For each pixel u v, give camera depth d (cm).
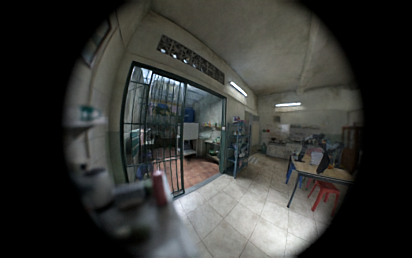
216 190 129.4
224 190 129.5
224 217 76.0
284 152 253.7
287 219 56.0
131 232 12.0
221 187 137.9
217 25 90.7
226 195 116.8
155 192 29.6
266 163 236.7
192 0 51.0
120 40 35.3
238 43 124.1
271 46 113.1
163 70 86.5
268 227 54.0
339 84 117.4
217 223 67.7
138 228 14.5
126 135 98.3
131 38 49.8
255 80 253.9
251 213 78.1
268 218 65.5
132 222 17.1
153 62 75.4
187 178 160.2
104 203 16.3
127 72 57.3
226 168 193.8
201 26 92.7
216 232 56.5
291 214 60.4
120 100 56.6
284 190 108.3
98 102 32.9
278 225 52.7
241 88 251.4
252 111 335.4
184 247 14.3
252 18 70.8
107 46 24.4
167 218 24.7
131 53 54.9
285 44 97.6
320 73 124.1
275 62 152.7
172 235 17.8
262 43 112.4
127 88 62.7
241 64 186.7
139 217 20.6
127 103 94.3
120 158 56.8
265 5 47.5
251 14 65.1
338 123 133.7
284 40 90.6
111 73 41.3
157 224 20.5
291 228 43.5
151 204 29.6
